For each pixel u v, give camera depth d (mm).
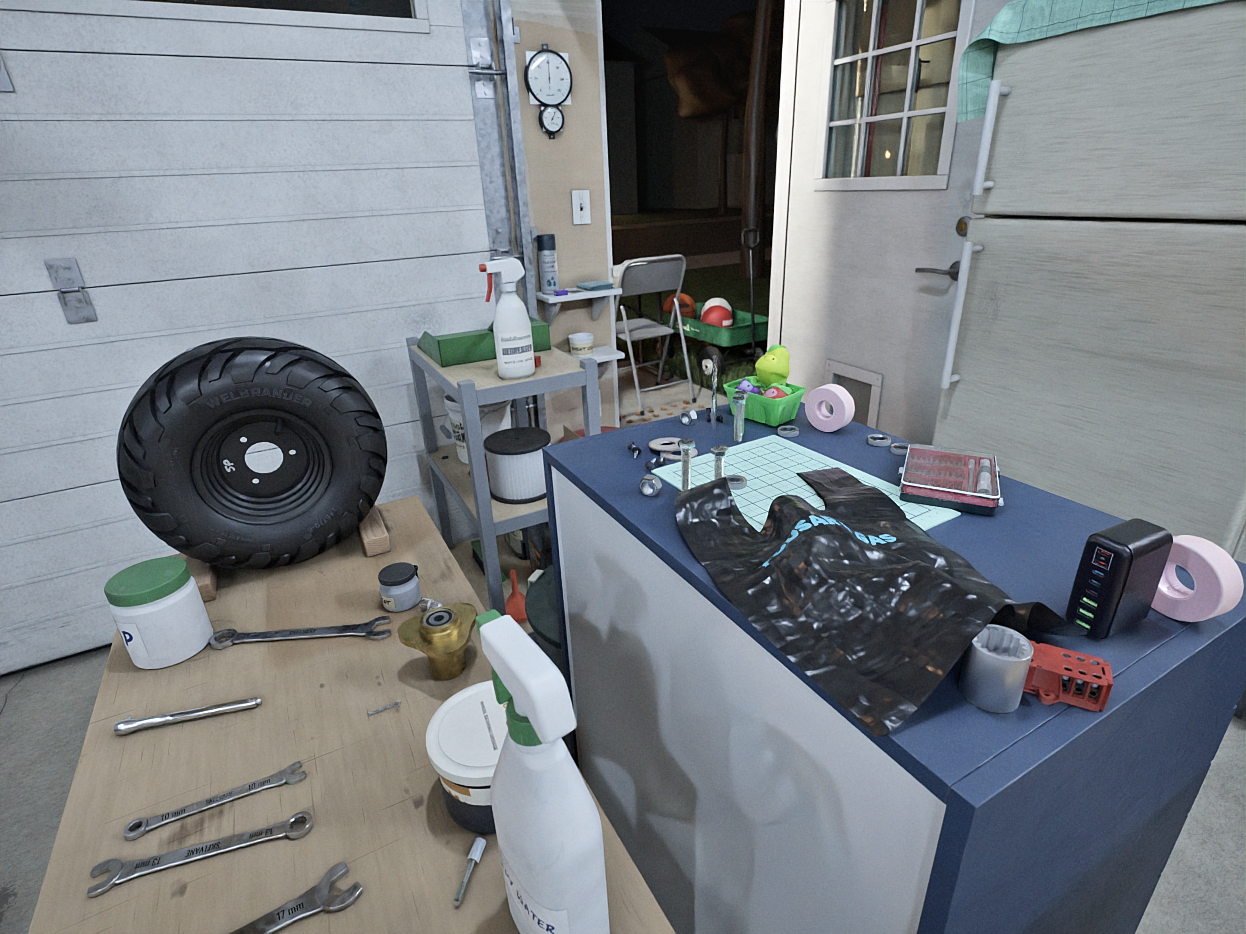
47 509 1819
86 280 1692
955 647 462
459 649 714
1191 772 641
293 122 1792
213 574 955
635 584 800
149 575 789
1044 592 586
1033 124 1458
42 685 1874
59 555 1869
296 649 819
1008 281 1586
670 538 702
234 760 661
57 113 1563
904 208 2250
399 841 571
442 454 2110
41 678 1902
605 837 566
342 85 1817
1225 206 1204
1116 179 1344
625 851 554
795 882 623
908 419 2428
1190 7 1185
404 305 2092
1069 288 1469
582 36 2129
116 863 558
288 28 1719
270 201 1827
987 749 431
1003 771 415
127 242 1706
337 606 900
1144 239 1325
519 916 479
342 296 1998
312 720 707
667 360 4617
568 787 417
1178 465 1361
